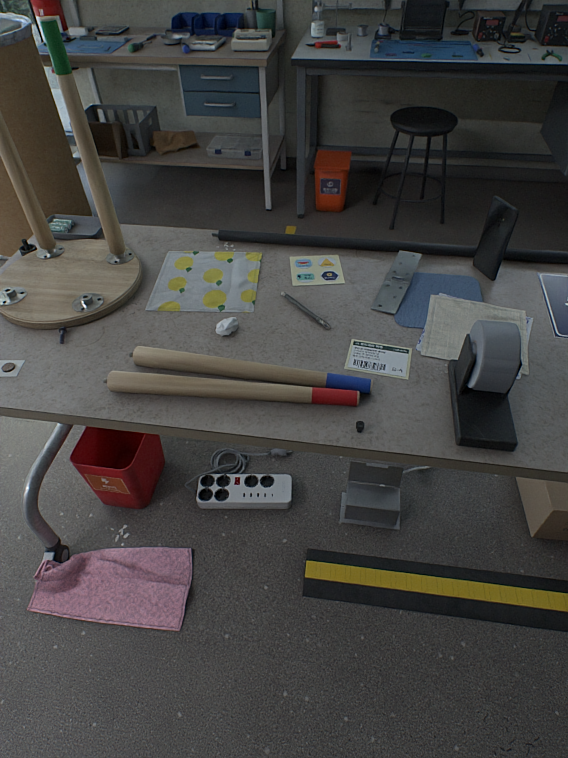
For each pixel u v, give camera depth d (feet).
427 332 2.936
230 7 8.307
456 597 4.083
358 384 2.565
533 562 4.343
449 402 2.564
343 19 8.185
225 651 3.889
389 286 3.222
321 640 3.933
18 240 7.637
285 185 9.631
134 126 8.570
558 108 7.985
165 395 2.633
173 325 3.040
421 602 4.088
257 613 4.084
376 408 2.544
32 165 7.041
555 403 2.547
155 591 4.134
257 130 9.705
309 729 3.527
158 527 4.637
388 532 4.562
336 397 2.505
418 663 3.807
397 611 4.076
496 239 3.143
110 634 3.991
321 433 2.438
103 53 7.448
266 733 3.515
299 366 2.770
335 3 7.811
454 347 2.846
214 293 3.257
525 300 3.154
